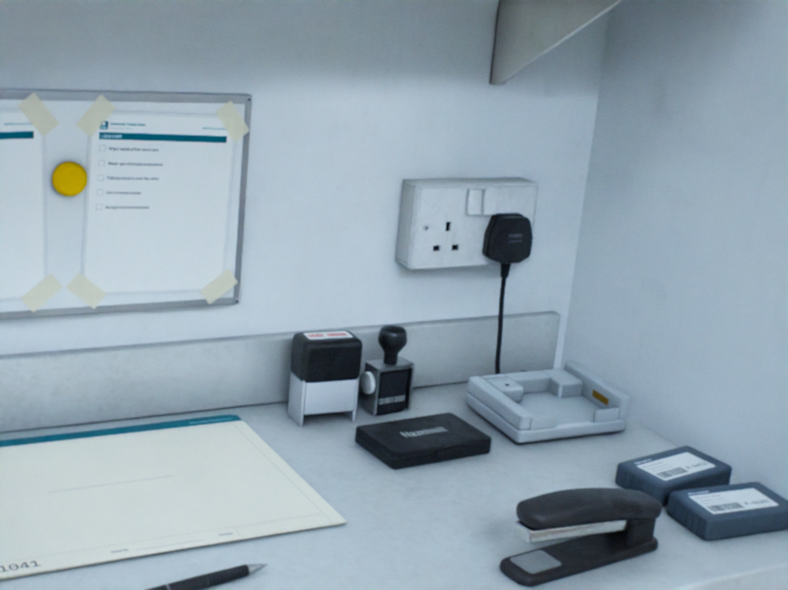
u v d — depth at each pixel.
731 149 1.198
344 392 1.214
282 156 1.200
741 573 1.003
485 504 1.079
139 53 1.103
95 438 1.126
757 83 1.165
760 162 1.167
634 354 1.337
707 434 1.249
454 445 1.158
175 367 1.189
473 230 1.291
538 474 1.151
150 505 1.011
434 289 1.331
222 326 1.221
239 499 1.037
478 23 1.263
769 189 1.160
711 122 1.219
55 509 0.989
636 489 1.122
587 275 1.398
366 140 1.239
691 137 1.244
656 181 1.291
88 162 1.093
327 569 0.945
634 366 1.338
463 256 1.294
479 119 1.297
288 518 1.012
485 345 1.365
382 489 1.089
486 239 1.294
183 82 1.130
